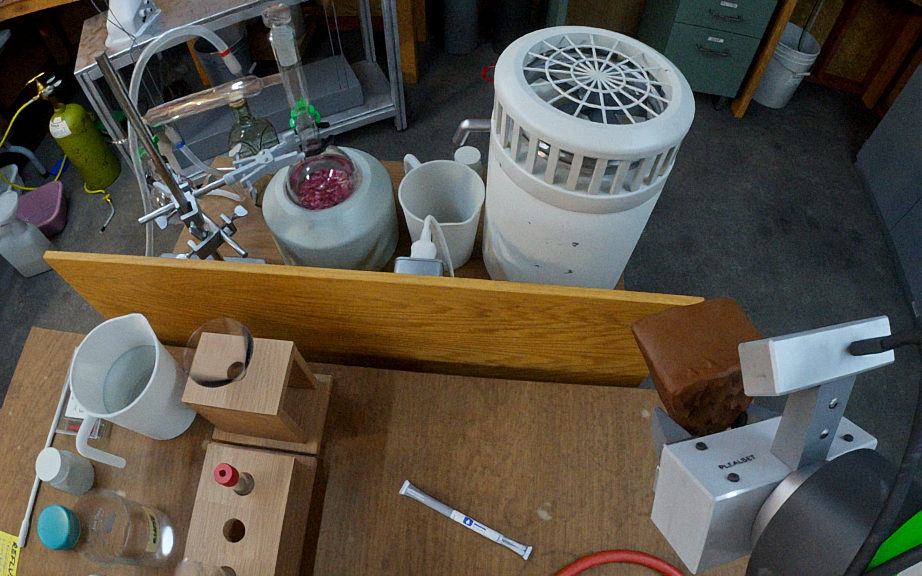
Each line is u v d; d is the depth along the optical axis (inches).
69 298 68.36
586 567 20.95
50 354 26.39
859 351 8.01
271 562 19.87
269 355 21.03
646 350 12.41
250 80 88.26
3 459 23.00
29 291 69.05
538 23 98.48
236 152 26.02
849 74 94.11
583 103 20.20
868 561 5.73
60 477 20.47
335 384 25.80
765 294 68.31
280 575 20.73
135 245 73.03
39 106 93.72
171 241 73.25
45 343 26.75
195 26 53.72
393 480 23.44
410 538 22.11
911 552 5.20
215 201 36.01
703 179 79.08
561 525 22.34
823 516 7.20
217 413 20.83
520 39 22.70
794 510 7.72
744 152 82.65
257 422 21.22
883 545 6.02
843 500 7.14
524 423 24.79
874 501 6.75
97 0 67.83
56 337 26.96
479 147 81.94
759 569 7.97
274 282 21.32
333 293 21.68
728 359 11.54
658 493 10.73
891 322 65.75
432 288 20.59
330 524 22.38
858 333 8.32
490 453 24.07
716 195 77.41
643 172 20.71
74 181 80.69
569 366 26.09
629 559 21.03
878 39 84.40
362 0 74.50
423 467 23.75
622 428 24.57
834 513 7.08
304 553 21.68
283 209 28.03
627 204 22.29
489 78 90.88
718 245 72.51
